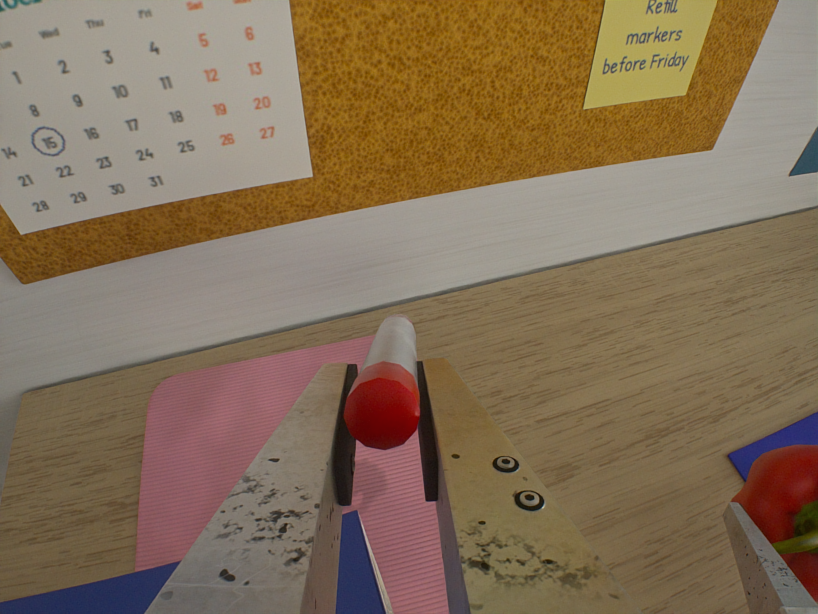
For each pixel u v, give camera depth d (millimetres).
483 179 356
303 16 233
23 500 313
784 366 388
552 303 440
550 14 270
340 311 434
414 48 264
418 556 294
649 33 296
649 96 338
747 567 184
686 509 311
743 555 190
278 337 416
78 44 206
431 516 311
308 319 429
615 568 287
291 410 79
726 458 334
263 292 387
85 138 242
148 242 307
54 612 104
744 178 464
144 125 249
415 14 249
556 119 332
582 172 391
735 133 407
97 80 222
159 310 366
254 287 380
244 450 343
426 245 403
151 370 393
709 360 394
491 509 53
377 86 276
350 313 440
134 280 336
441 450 66
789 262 478
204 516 310
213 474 330
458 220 392
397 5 243
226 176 290
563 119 334
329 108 278
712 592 273
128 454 341
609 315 430
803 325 419
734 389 374
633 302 440
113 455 340
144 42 217
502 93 304
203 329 398
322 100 272
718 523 302
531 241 440
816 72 374
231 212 311
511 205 396
